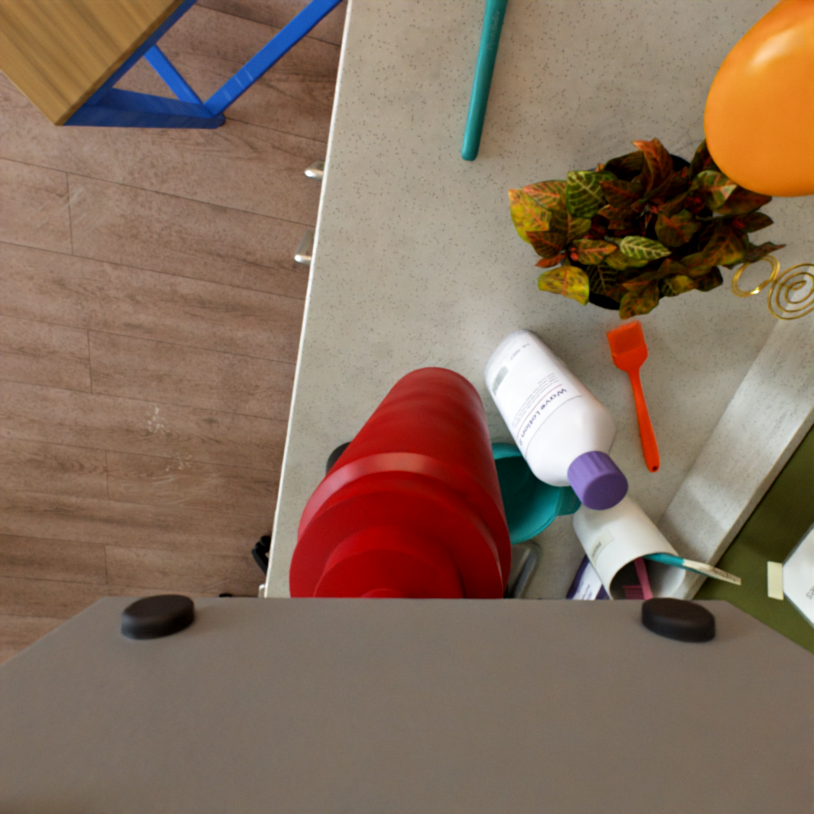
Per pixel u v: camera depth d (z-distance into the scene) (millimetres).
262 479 1644
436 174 445
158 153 1178
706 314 535
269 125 1172
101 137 1152
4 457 1518
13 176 1172
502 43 403
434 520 106
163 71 995
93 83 511
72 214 1222
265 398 1506
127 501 1635
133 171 1191
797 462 517
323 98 1157
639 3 399
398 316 504
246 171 1213
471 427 169
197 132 1165
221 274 1322
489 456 160
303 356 514
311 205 1263
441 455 123
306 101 1156
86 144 1156
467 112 424
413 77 408
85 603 1830
